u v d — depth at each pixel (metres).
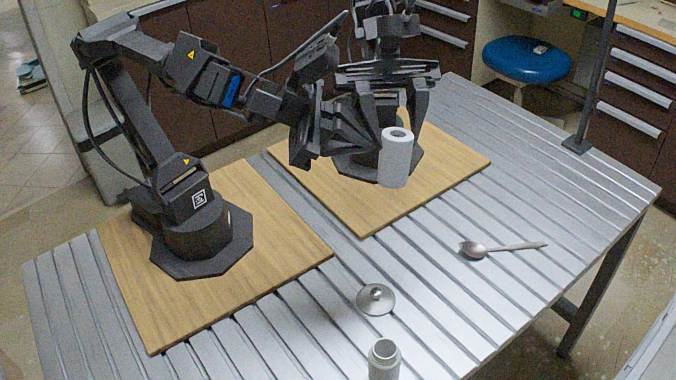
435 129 1.151
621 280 1.656
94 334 0.761
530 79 1.936
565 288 0.790
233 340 0.750
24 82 3.187
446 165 1.043
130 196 0.939
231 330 0.766
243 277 0.834
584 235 0.875
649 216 1.898
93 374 0.700
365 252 0.883
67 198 2.227
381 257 0.871
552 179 1.007
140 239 0.918
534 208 0.950
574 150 1.071
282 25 2.234
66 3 1.864
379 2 0.659
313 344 0.740
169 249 0.880
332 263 0.867
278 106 0.559
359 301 0.791
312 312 0.787
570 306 1.346
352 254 0.881
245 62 2.213
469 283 0.812
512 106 1.244
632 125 1.800
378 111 0.995
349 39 1.103
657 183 1.837
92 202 2.192
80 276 0.881
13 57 3.914
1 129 2.849
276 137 2.511
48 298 0.823
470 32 2.351
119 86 0.756
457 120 1.202
